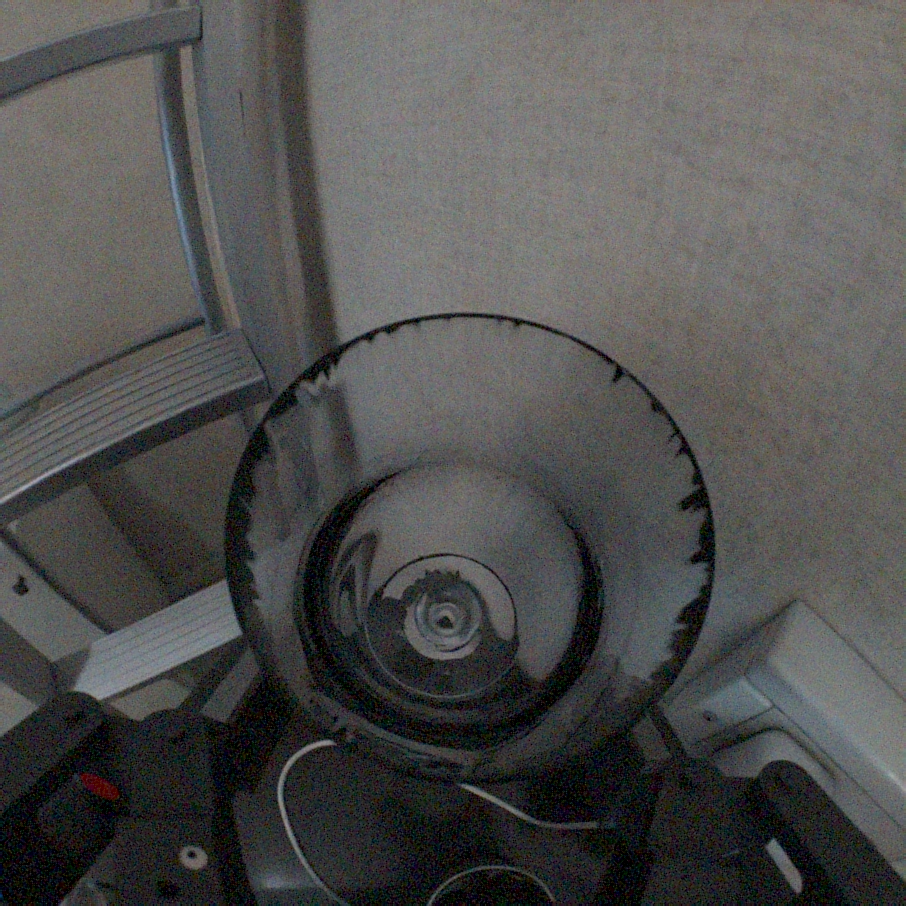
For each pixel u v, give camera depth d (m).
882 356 0.051
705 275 0.083
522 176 0.114
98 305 0.619
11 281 0.455
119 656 0.323
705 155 0.067
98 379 0.697
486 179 0.126
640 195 0.086
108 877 0.111
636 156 0.081
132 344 0.298
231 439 1.009
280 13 0.171
